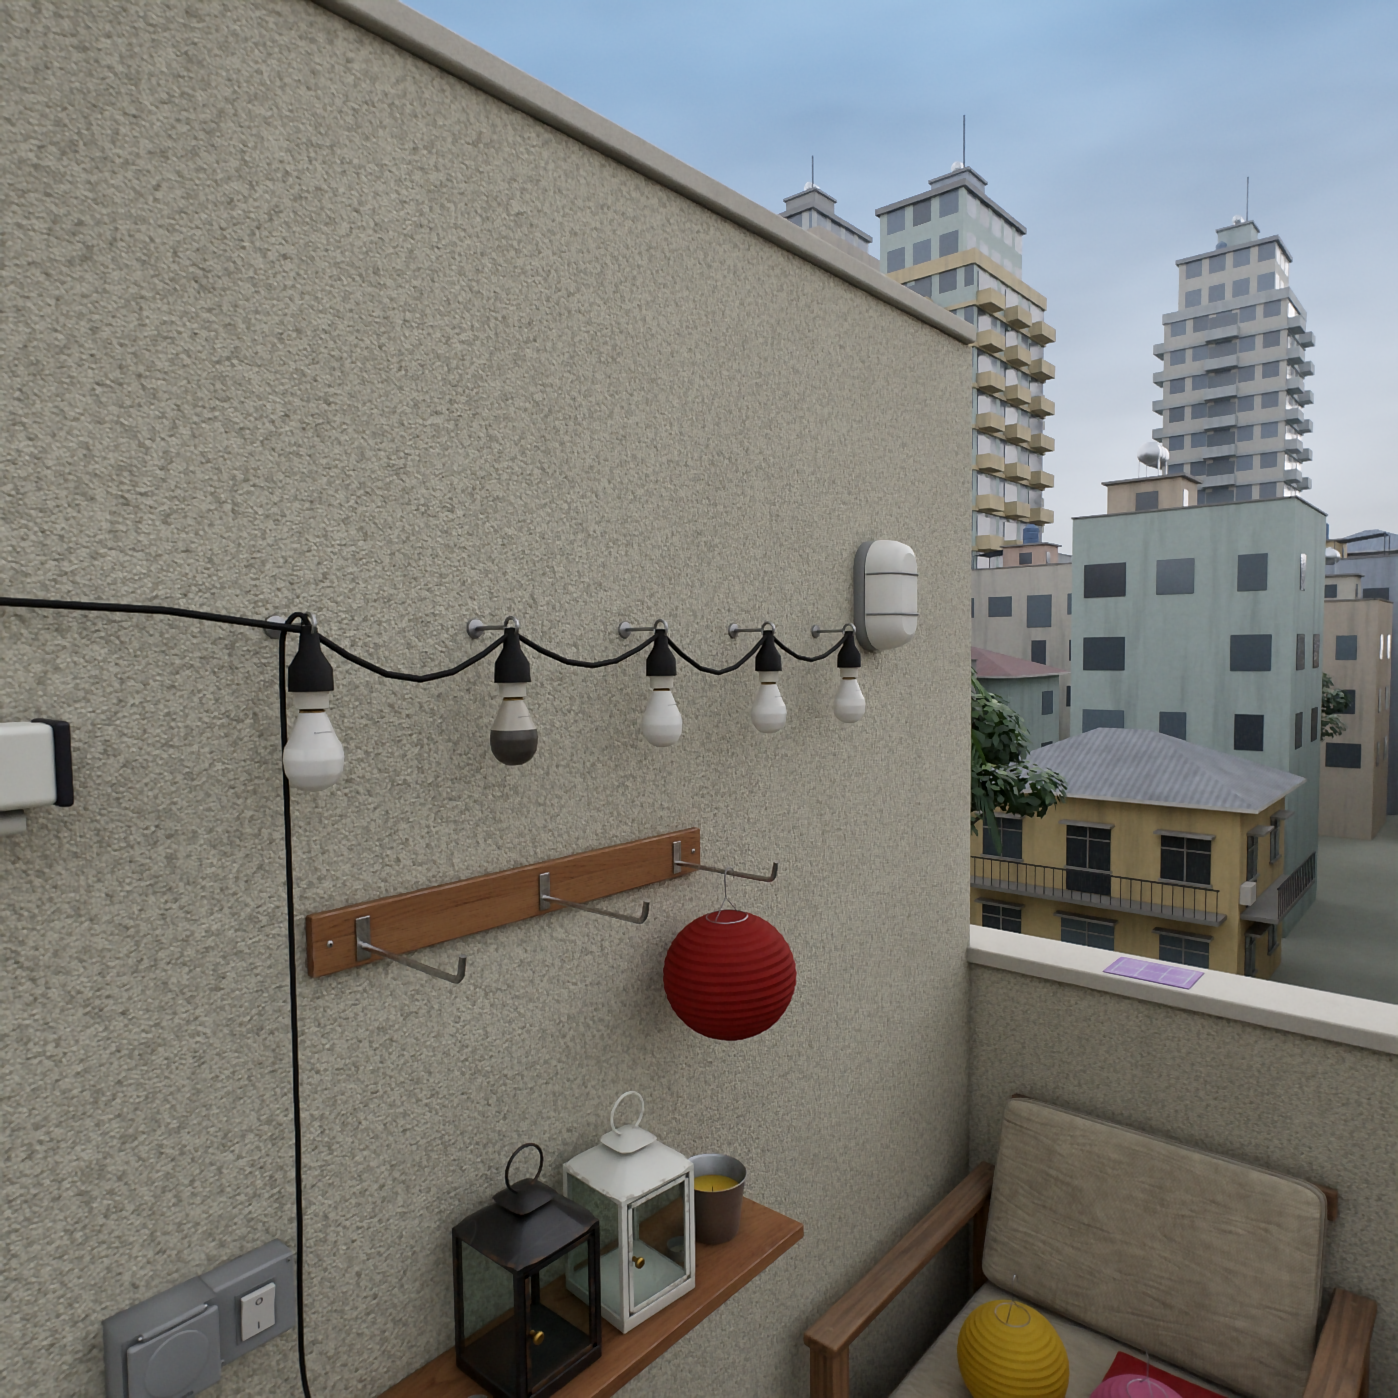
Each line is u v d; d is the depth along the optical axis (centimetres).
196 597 97.2
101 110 89.5
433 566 118.2
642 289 144.3
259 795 102.7
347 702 110.1
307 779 96.9
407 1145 117.8
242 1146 102.5
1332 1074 189.2
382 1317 115.9
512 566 127.4
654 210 145.7
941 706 222.6
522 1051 131.1
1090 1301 200.4
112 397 90.9
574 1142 139.0
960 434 225.8
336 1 104.9
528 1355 112.1
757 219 161.7
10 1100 86.4
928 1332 227.2
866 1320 180.8
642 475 145.5
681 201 150.2
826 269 181.0
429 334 116.8
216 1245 100.7
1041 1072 228.1
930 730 218.8
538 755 131.7
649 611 147.5
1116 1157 204.9
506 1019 128.9
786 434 173.2
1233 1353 183.4
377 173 110.9
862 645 194.4
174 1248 97.5
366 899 112.6
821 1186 189.6
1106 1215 203.0
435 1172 121.1
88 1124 91.3
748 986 135.6
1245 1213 188.5
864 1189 202.4
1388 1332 185.5
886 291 194.3
